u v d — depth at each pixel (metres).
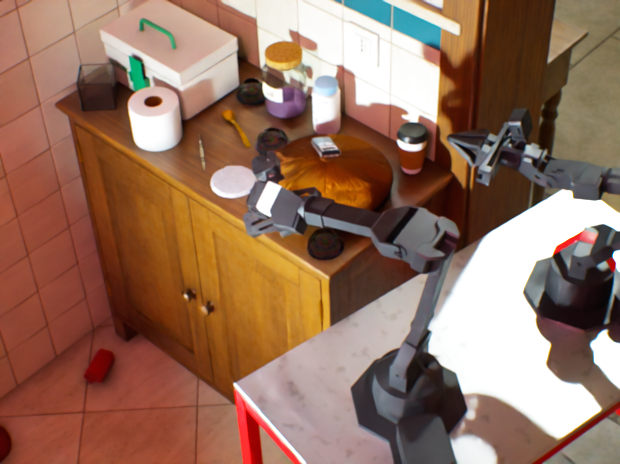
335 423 2.171
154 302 3.008
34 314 3.102
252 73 2.803
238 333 2.767
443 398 2.165
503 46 2.341
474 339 2.306
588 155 3.794
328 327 2.454
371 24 2.459
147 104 2.600
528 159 2.196
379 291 2.562
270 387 2.237
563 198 2.589
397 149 2.585
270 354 2.710
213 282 2.712
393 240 1.914
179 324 2.974
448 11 2.273
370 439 2.143
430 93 2.447
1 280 2.948
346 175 2.389
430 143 2.534
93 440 3.049
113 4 2.804
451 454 2.050
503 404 2.190
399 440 2.091
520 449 2.117
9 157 2.776
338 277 2.376
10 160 2.783
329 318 2.431
